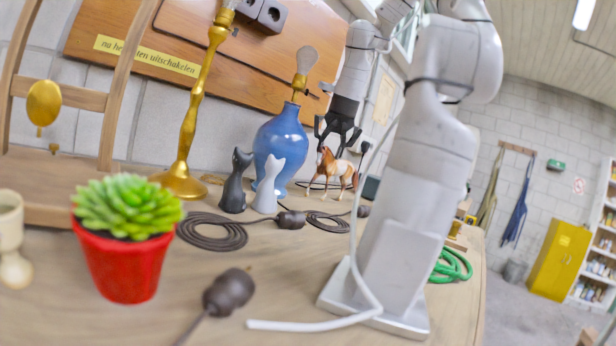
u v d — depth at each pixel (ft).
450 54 0.626
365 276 0.696
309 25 2.215
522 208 6.867
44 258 0.333
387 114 4.088
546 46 4.731
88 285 0.381
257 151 1.752
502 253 7.480
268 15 1.751
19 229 0.222
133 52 0.825
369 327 0.633
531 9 3.817
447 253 1.424
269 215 1.446
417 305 0.727
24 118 0.712
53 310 0.227
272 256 0.965
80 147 1.113
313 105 2.579
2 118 0.363
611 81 3.023
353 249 0.813
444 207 0.638
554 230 5.462
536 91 7.054
